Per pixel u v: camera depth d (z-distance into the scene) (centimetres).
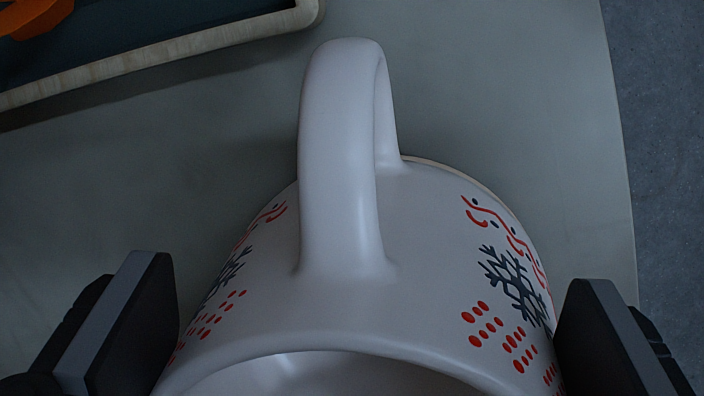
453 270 10.6
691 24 92.0
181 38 15.3
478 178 17.0
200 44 15.3
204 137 17.7
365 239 9.6
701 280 105.6
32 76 17.5
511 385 8.3
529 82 16.0
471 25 15.7
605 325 8.9
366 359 18.4
